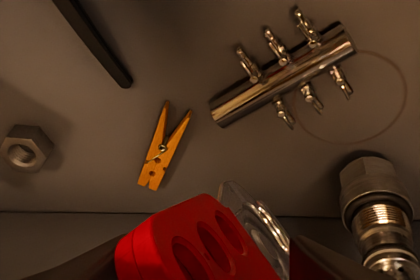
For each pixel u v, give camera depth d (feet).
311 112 1.085
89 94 1.118
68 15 0.950
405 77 1.016
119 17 1.005
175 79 1.073
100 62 1.022
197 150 1.177
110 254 0.265
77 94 1.122
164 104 1.112
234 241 0.377
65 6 0.938
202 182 1.233
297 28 0.979
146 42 1.030
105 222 1.292
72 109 1.147
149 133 1.163
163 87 1.087
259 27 0.985
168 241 0.254
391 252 0.885
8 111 1.169
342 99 1.059
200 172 1.215
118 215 1.310
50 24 1.030
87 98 1.125
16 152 1.202
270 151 1.157
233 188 0.543
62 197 1.313
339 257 0.256
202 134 1.149
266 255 0.425
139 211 1.314
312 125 1.104
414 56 0.989
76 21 0.957
